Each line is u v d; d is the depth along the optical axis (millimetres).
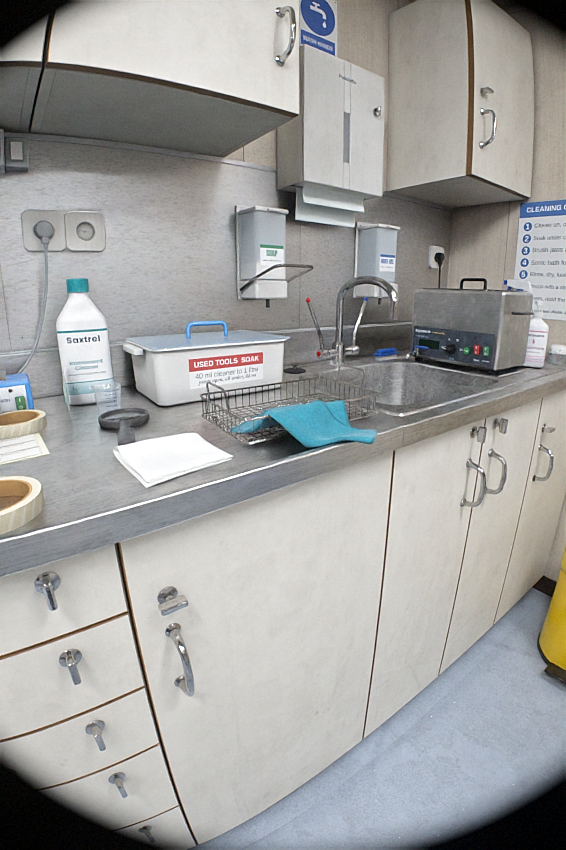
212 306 1044
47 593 361
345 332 1315
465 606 1038
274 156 1048
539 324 1174
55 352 832
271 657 616
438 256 1500
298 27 669
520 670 1143
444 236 1539
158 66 558
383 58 1176
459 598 998
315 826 752
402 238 1402
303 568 609
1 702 375
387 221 1341
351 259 1286
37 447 563
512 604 1300
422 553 818
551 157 1203
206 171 950
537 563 1355
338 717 792
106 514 381
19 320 793
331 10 1023
